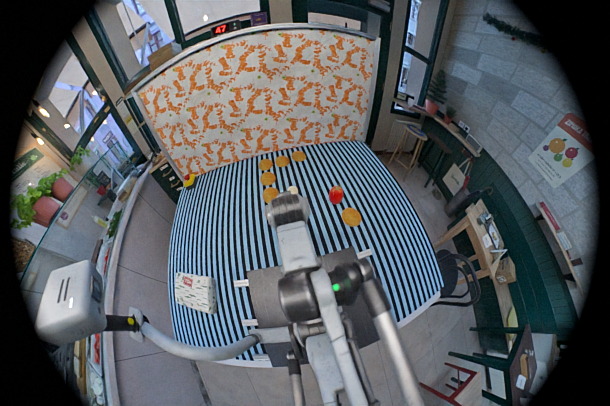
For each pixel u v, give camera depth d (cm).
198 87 33.3
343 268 11.1
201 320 32.8
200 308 31.7
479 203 61.0
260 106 54.0
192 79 28.6
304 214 16.9
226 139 62.4
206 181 69.6
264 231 53.1
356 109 64.5
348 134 78.9
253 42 25.2
